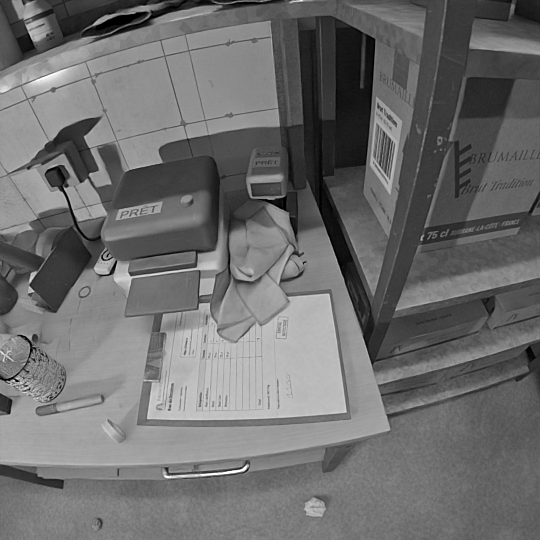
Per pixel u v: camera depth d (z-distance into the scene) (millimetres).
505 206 521
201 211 509
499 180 471
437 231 550
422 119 274
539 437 1037
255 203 654
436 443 1120
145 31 300
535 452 1004
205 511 1067
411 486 1036
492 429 1106
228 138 703
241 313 566
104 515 1063
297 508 1047
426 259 579
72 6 438
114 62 535
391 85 457
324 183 763
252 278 572
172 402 481
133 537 1008
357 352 506
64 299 644
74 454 438
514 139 410
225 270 569
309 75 753
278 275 577
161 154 709
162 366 522
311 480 1108
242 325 547
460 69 228
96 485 1143
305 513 1032
